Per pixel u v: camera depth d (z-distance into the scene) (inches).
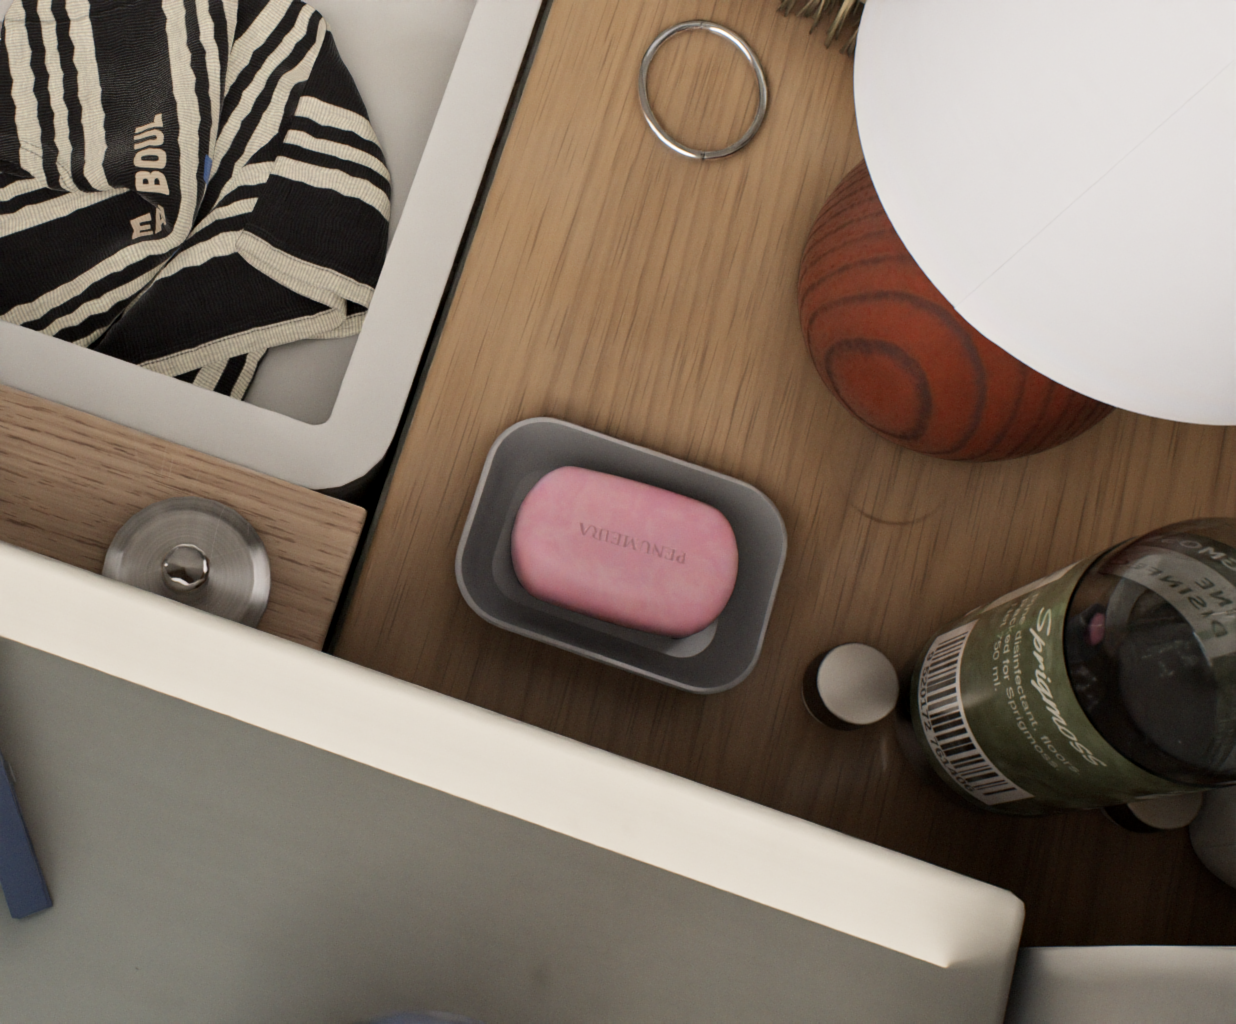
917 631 27.25
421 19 40.85
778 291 28.88
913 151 19.51
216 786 17.63
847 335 25.54
